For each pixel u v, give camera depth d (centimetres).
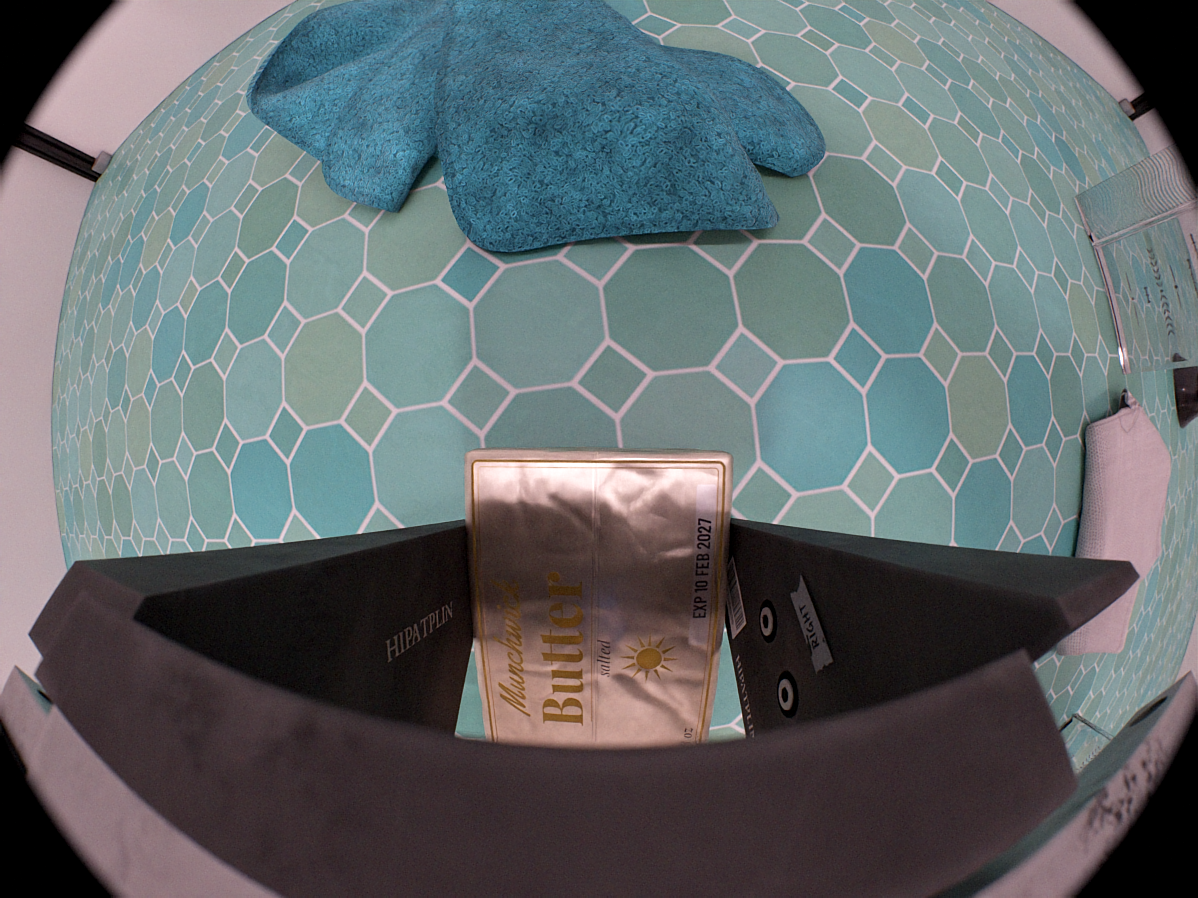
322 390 13.2
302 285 13.1
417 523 13.0
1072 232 10.6
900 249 11.8
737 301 12.3
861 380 12.1
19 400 11.3
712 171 9.8
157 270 13.9
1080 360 11.0
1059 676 11.3
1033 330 11.3
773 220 11.1
